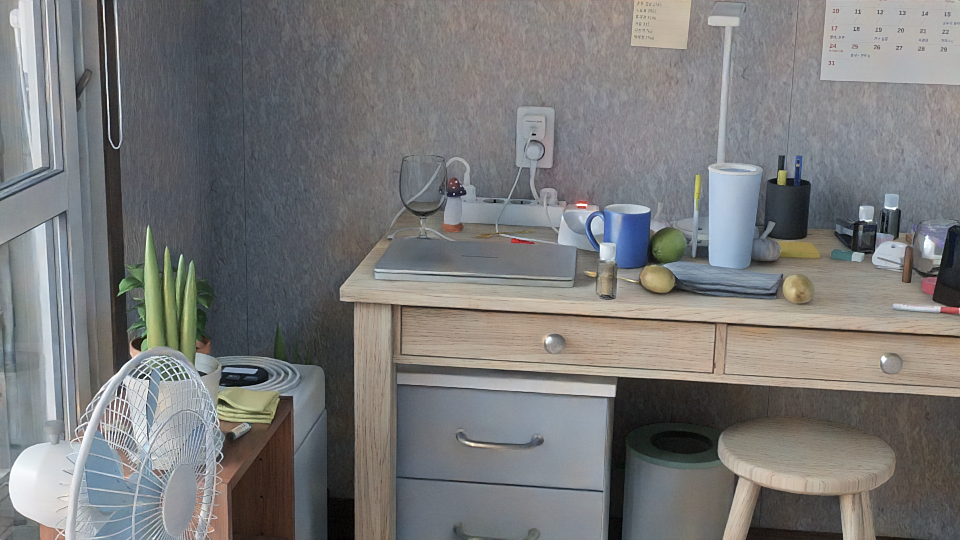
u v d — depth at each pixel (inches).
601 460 95.71
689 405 115.76
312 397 103.03
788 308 88.83
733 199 96.03
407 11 110.77
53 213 89.23
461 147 112.88
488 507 97.57
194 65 110.58
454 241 100.70
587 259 99.52
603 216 98.09
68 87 90.41
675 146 110.76
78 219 93.06
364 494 95.37
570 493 96.57
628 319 90.90
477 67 111.16
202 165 113.80
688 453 114.65
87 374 95.91
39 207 87.16
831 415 114.50
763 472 93.08
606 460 98.09
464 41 110.79
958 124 107.72
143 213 101.27
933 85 107.24
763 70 108.52
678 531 108.02
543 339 91.91
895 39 106.69
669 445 114.61
